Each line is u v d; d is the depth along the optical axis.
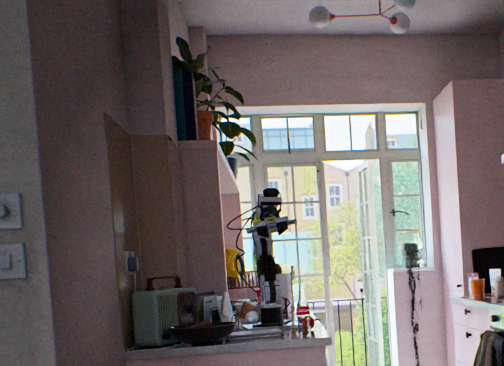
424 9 4.752
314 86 5.148
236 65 5.050
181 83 3.148
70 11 2.049
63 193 1.860
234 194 5.037
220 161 3.547
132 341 2.565
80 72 2.114
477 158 4.751
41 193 1.690
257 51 5.071
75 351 1.872
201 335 2.452
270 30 4.991
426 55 5.279
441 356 5.378
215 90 5.031
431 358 5.365
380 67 5.224
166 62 2.952
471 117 4.735
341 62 5.174
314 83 5.147
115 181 2.464
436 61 5.293
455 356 5.123
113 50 2.601
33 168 1.686
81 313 1.952
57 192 1.809
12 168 1.678
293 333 2.728
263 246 3.114
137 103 2.799
